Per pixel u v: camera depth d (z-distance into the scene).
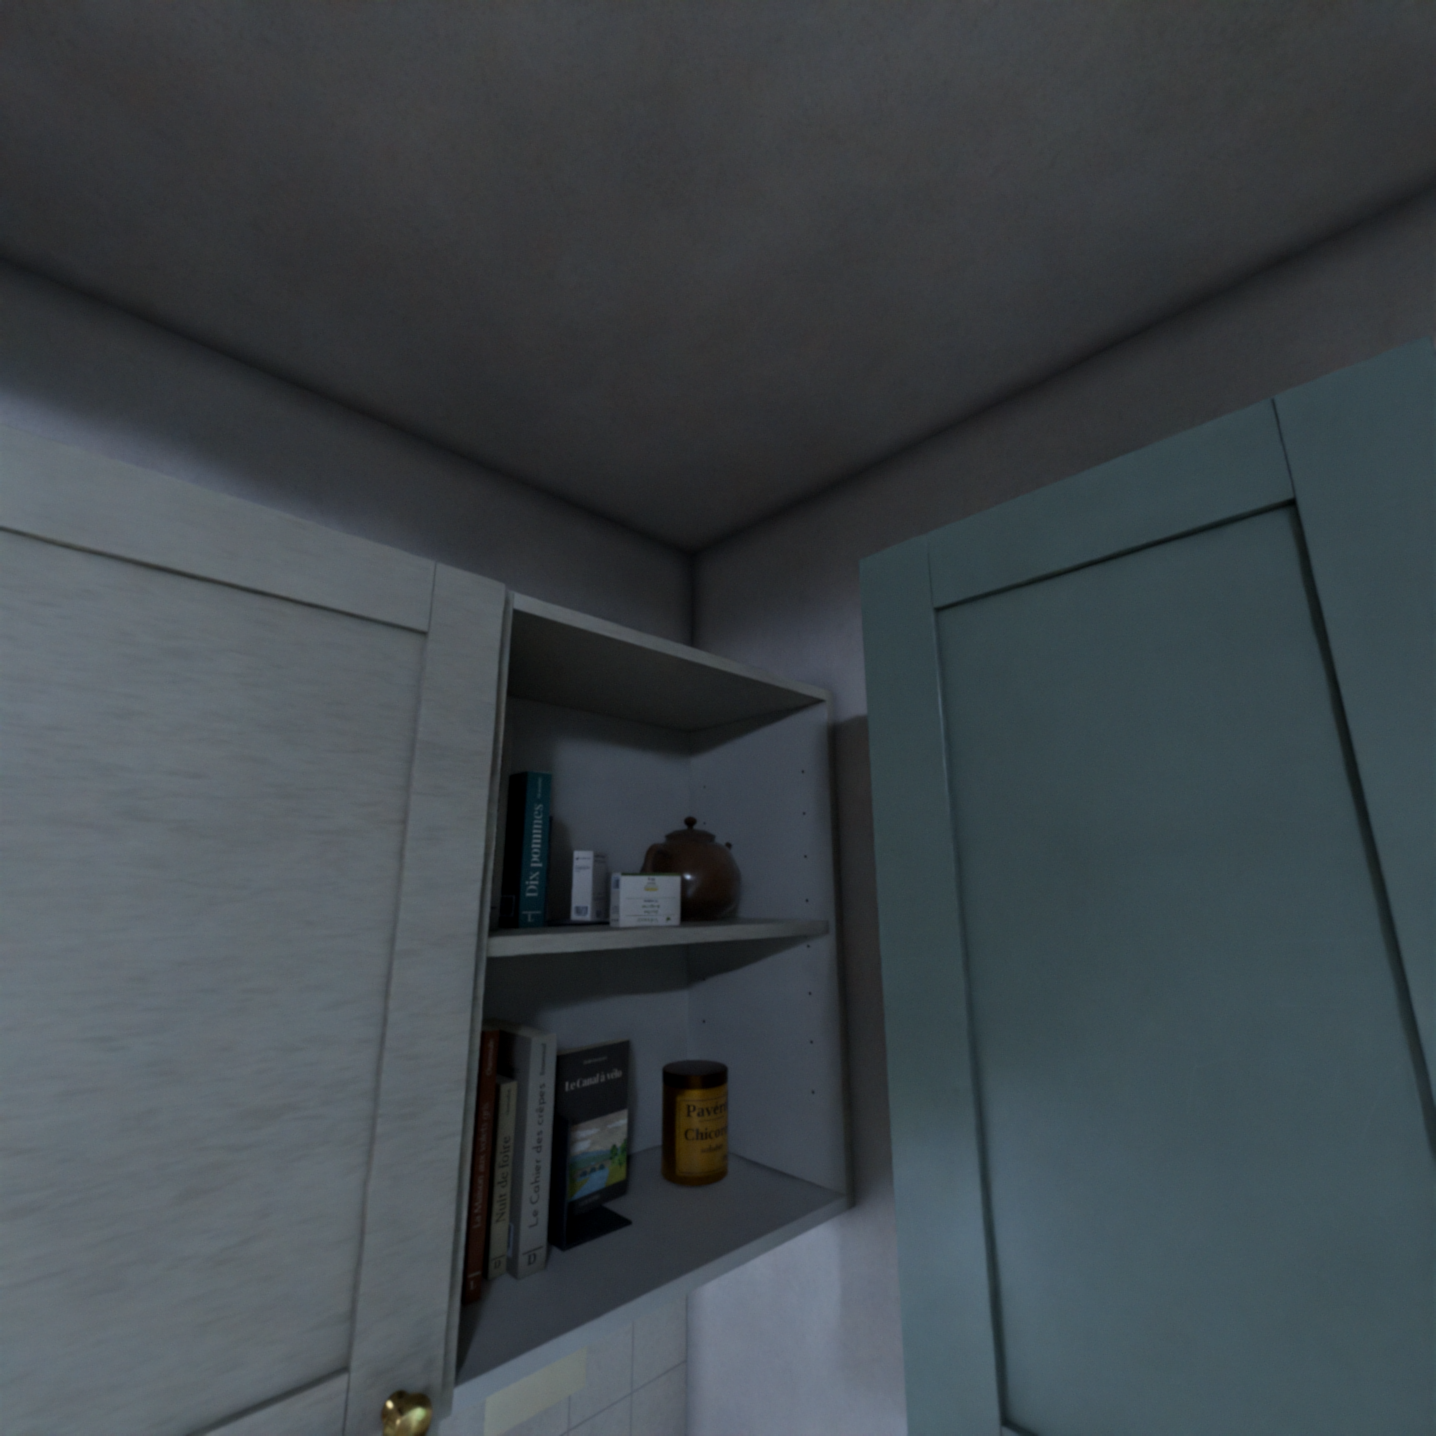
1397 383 0.392
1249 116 0.607
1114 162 0.645
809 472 1.124
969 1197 0.482
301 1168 0.503
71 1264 0.417
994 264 0.751
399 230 0.711
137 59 0.565
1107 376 0.863
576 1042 1.022
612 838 1.129
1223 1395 0.378
